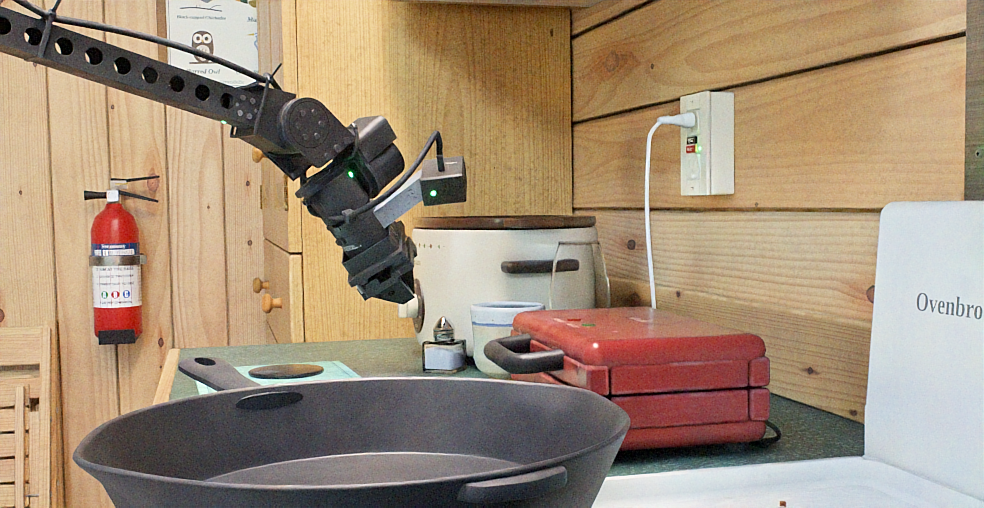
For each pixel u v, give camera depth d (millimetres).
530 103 1721
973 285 714
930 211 762
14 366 2614
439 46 1676
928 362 755
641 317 973
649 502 761
